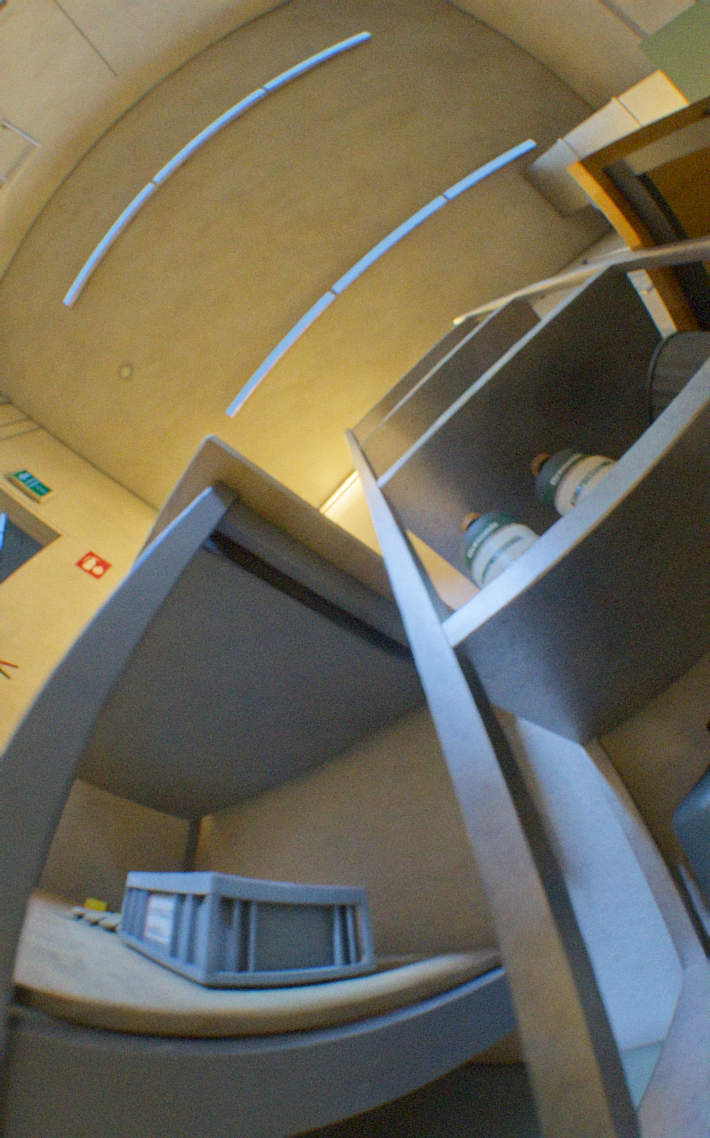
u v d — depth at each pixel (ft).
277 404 7.673
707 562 0.753
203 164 3.979
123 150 3.081
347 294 6.429
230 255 5.576
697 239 0.641
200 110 2.834
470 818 0.464
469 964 0.559
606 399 1.702
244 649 1.748
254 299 6.263
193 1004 0.237
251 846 2.731
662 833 0.796
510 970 0.214
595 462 1.082
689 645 0.985
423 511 2.016
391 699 2.086
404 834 1.784
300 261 5.884
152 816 3.406
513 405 1.714
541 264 6.025
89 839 2.523
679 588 0.790
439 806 1.769
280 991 0.416
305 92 2.929
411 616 0.967
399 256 5.978
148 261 5.254
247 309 6.371
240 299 6.216
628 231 1.046
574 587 0.724
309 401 7.720
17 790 0.297
